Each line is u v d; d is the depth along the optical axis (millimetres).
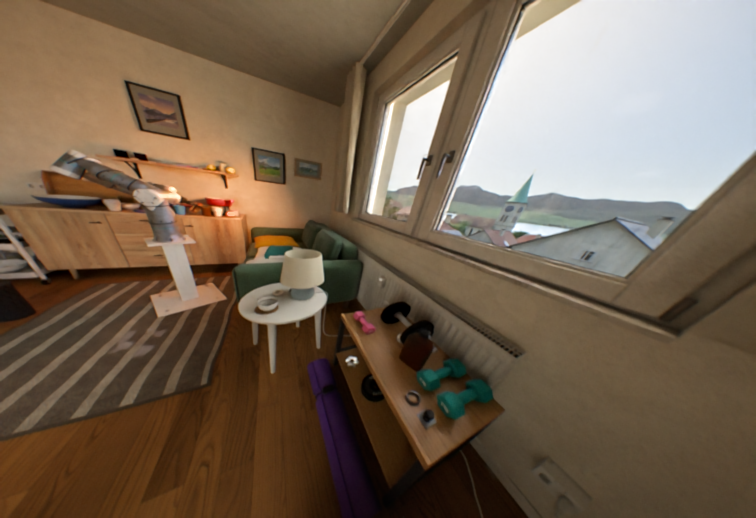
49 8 1152
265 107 1765
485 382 635
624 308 464
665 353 390
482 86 717
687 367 370
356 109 1393
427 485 661
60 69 1264
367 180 1597
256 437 731
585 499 490
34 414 713
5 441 641
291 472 652
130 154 1576
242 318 1369
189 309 1382
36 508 525
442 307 790
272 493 602
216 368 980
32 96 1272
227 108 1669
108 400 782
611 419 459
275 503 583
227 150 1809
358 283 1511
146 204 1091
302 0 934
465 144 803
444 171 892
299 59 1355
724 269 358
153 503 556
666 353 389
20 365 874
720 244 350
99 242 1485
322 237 1587
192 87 1530
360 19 995
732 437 336
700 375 359
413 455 642
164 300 1433
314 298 1026
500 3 649
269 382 943
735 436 334
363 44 1153
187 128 1626
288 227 2419
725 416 340
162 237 1202
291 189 2209
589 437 493
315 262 893
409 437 466
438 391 591
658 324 413
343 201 1778
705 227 361
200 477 616
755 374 317
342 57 1283
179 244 1284
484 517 607
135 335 1110
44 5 1142
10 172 1386
